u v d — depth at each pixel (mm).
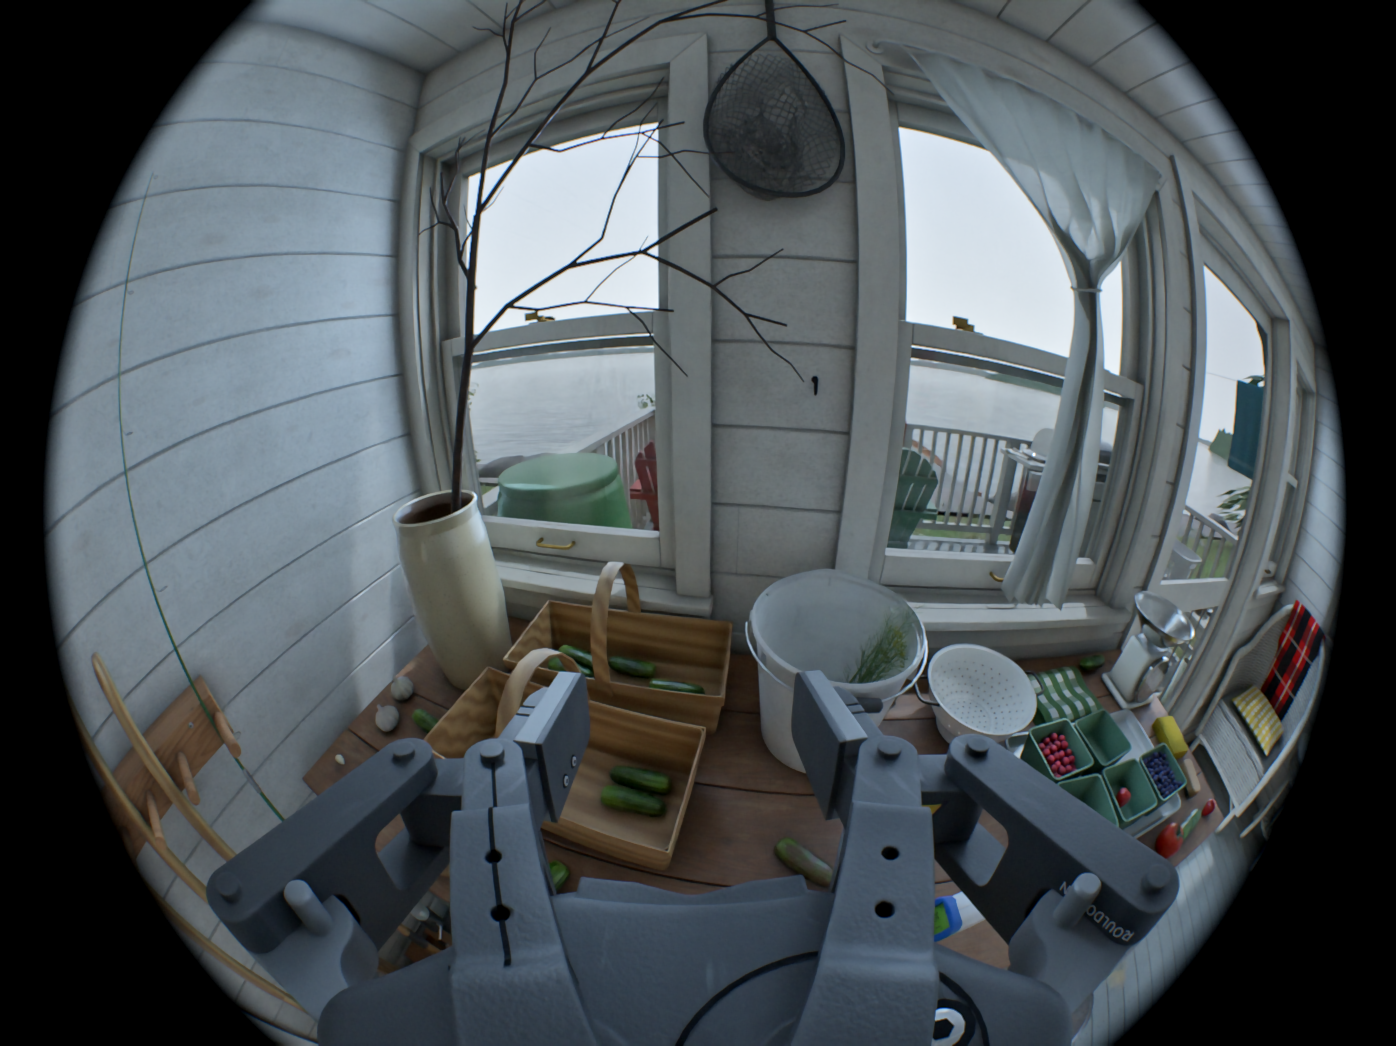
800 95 412
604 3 384
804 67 400
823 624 689
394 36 272
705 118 436
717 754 597
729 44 413
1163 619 450
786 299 587
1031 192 366
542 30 419
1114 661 596
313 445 531
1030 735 453
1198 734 549
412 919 565
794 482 695
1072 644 678
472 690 566
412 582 583
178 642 209
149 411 150
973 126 349
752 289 592
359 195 478
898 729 607
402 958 446
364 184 476
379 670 704
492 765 58
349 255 514
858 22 338
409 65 398
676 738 538
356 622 650
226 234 209
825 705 84
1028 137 318
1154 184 215
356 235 512
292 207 329
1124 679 485
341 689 583
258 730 348
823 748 78
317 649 535
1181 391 397
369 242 553
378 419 698
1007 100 302
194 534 268
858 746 70
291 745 418
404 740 59
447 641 624
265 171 226
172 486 217
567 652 749
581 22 410
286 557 476
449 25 327
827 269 555
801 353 614
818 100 437
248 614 377
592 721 573
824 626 690
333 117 306
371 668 680
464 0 268
